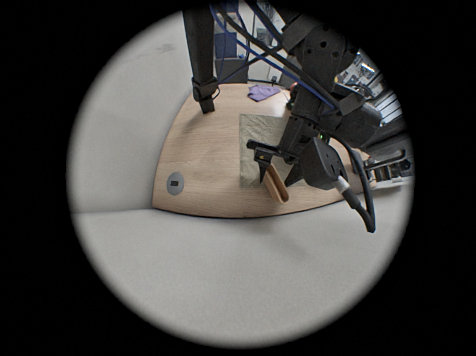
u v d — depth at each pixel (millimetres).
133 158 138
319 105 62
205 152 244
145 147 176
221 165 234
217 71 664
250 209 207
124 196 108
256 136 260
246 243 90
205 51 75
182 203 205
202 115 287
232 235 113
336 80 61
